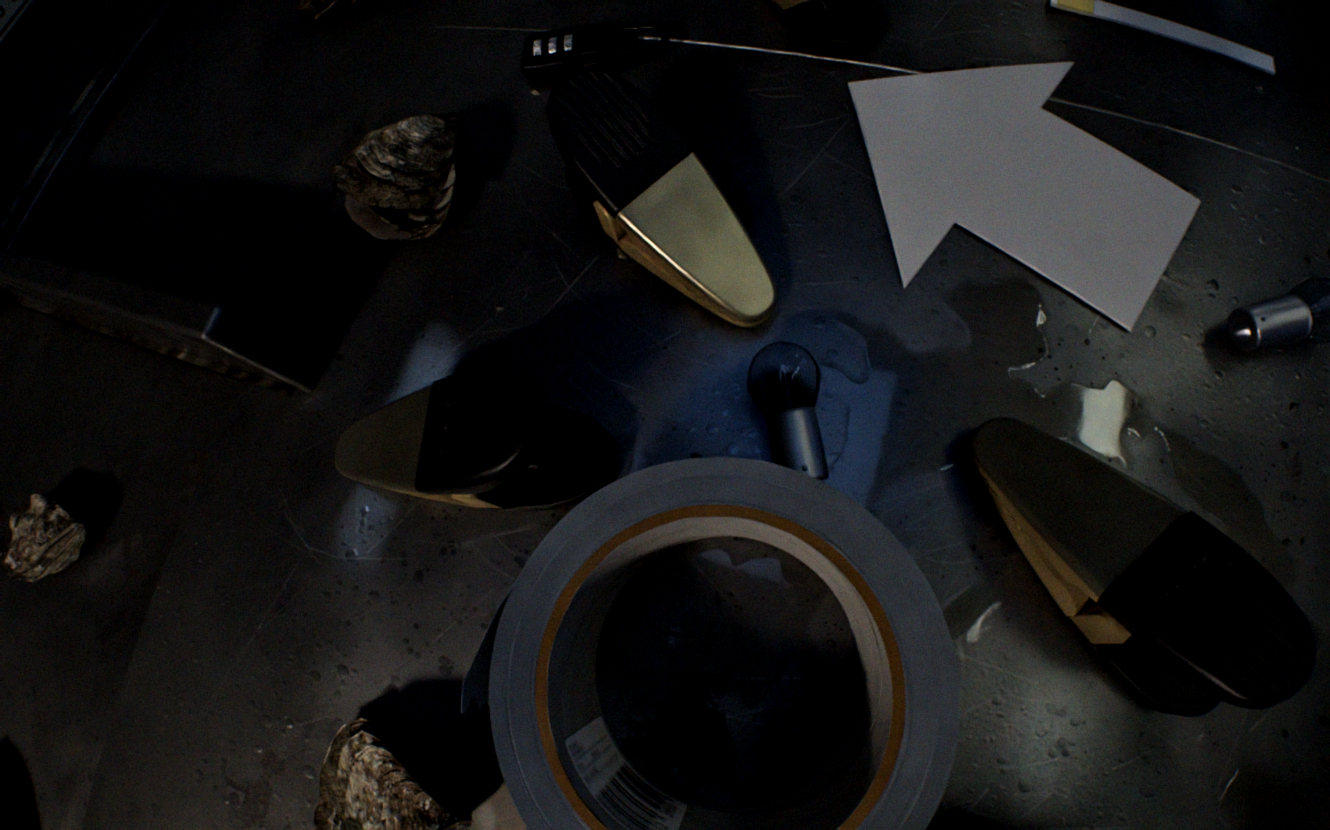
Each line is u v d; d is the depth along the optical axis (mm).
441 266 237
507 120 254
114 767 200
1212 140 201
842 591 158
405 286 237
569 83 186
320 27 326
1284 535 161
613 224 204
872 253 209
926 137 217
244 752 194
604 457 191
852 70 234
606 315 218
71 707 227
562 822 132
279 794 188
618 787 153
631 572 184
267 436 228
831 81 233
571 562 149
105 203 318
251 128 309
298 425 227
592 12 266
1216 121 203
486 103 259
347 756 174
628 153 189
